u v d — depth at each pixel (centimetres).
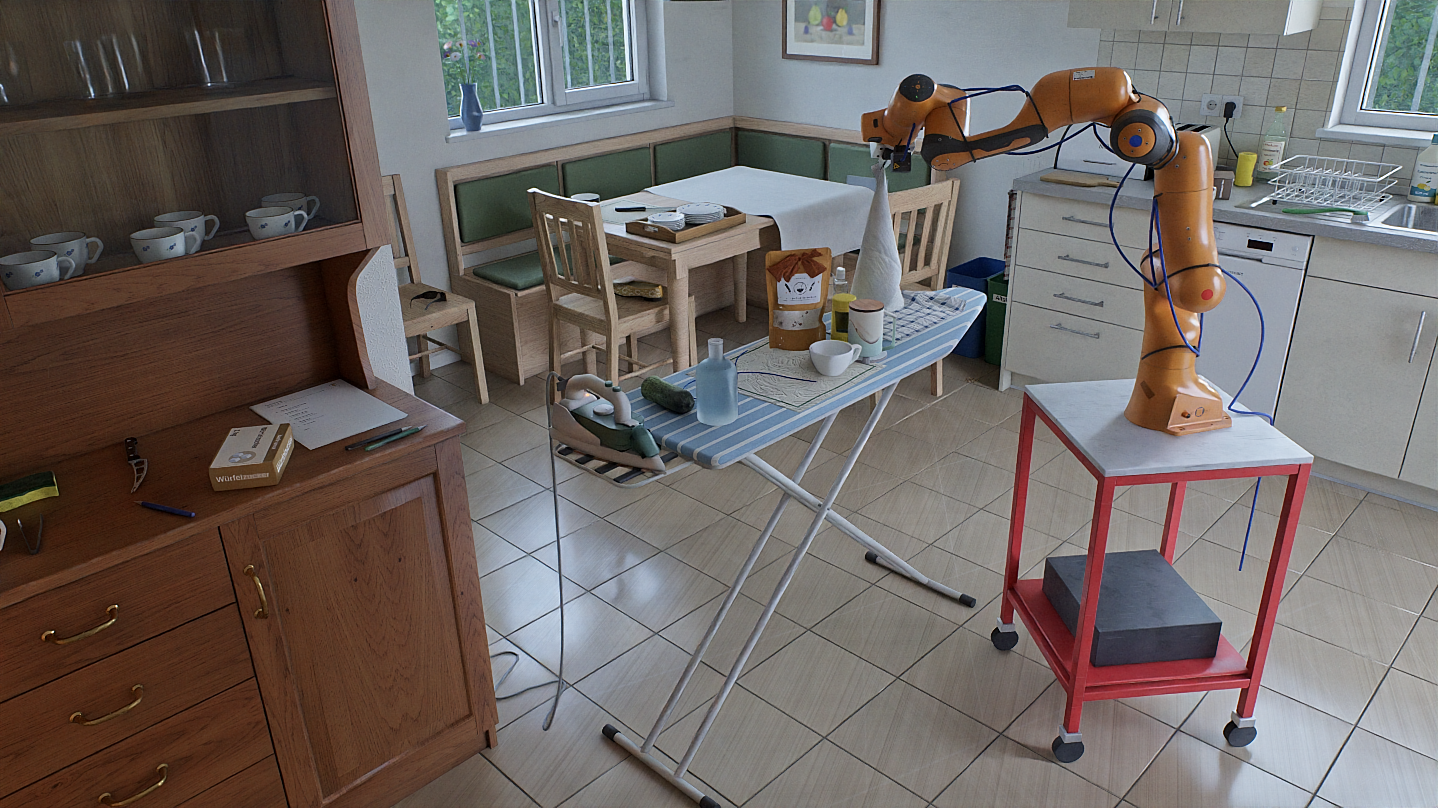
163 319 208.3
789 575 247.0
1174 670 237.4
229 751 196.8
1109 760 241.9
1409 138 354.4
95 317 199.3
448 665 230.3
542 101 500.4
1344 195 365.2
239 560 187.8
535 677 274.0
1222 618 290.7
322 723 210.6
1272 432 223.9
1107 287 391.2
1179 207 207.8
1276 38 376.0
